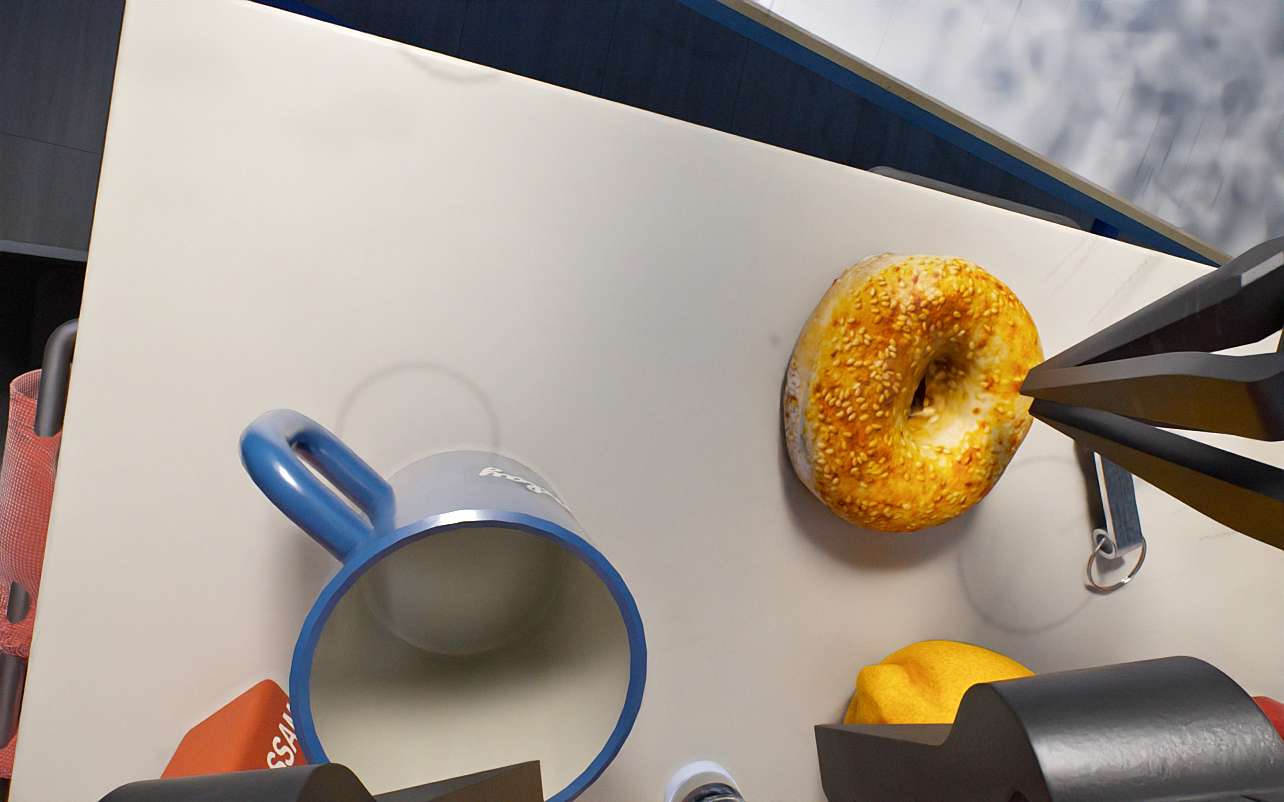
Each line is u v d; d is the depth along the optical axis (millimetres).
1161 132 479
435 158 256
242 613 259
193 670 258
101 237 237
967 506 283
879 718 274
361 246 254
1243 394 184
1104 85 466
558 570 276
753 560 300
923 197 298
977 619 327
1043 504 327
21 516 339
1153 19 468
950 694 266
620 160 270
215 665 259
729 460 293
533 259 267
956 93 445
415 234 257
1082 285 319
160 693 256
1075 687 71
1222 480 210
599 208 270
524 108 261
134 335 242
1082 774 66
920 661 283
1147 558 343
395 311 259
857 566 311
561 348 273
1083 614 339
